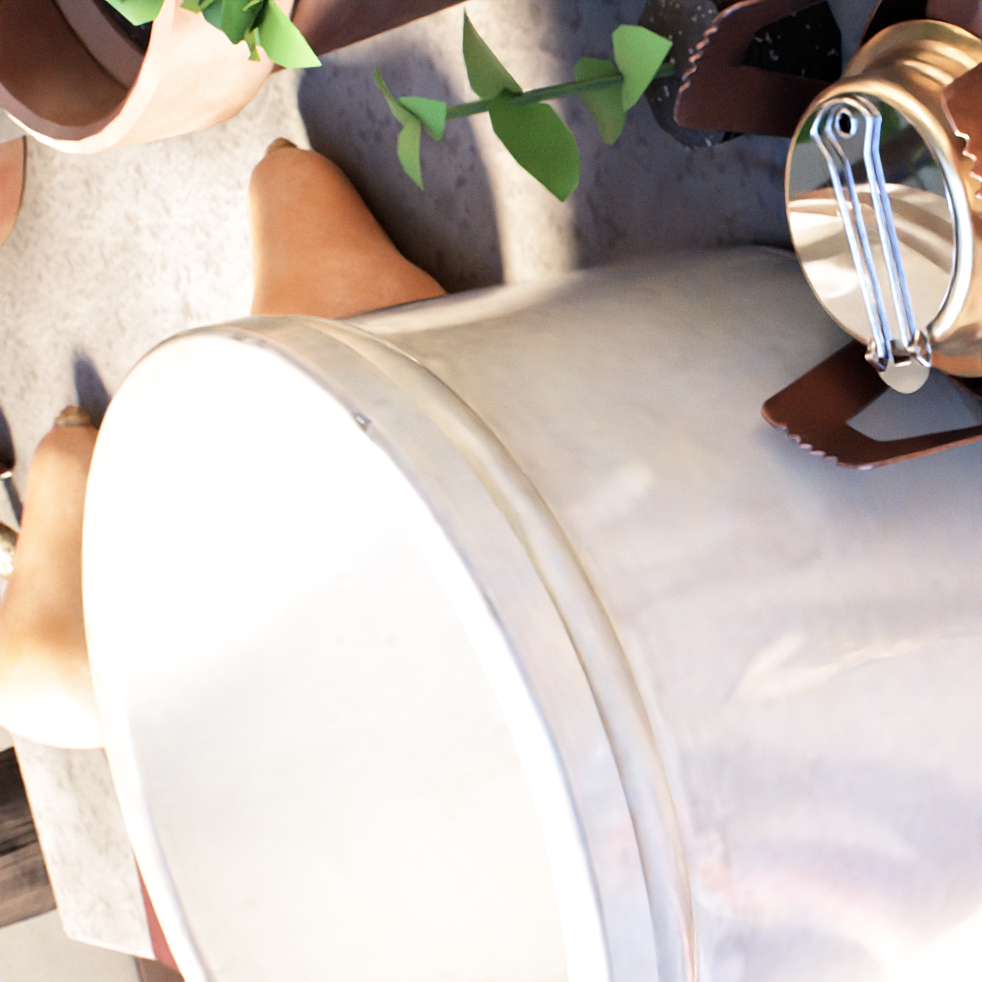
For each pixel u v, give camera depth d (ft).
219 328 1.783
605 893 1.592
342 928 2.151
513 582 1.606
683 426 1.766
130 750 2.095
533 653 1.591
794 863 1.714
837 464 1.718
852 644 1.754
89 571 2.051
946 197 1.633
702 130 1.921
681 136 1.945
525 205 2.348
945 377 1.914
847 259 1.722
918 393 1.889
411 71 2.438
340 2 1.906
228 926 2.111
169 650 2.100
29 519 3.107
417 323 1.812
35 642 3.043
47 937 6.228
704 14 1.886
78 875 3.642
